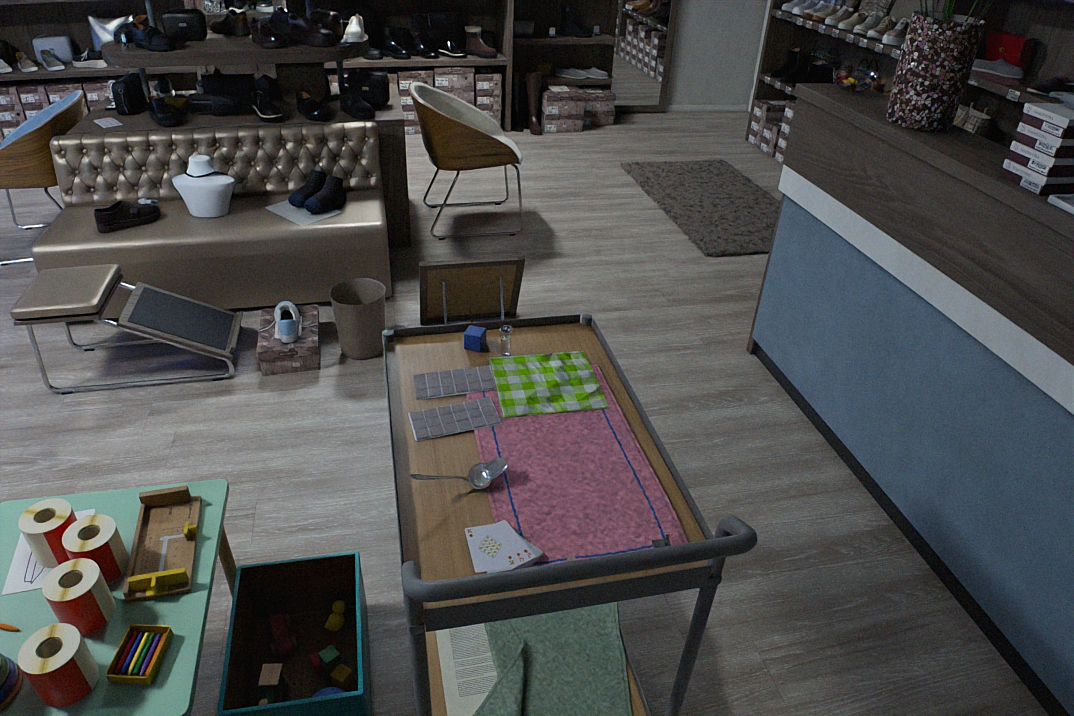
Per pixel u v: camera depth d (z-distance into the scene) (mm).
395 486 1173
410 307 3279
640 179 4771
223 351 2716
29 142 3196
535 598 1011
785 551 2142
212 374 2755
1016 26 3614
